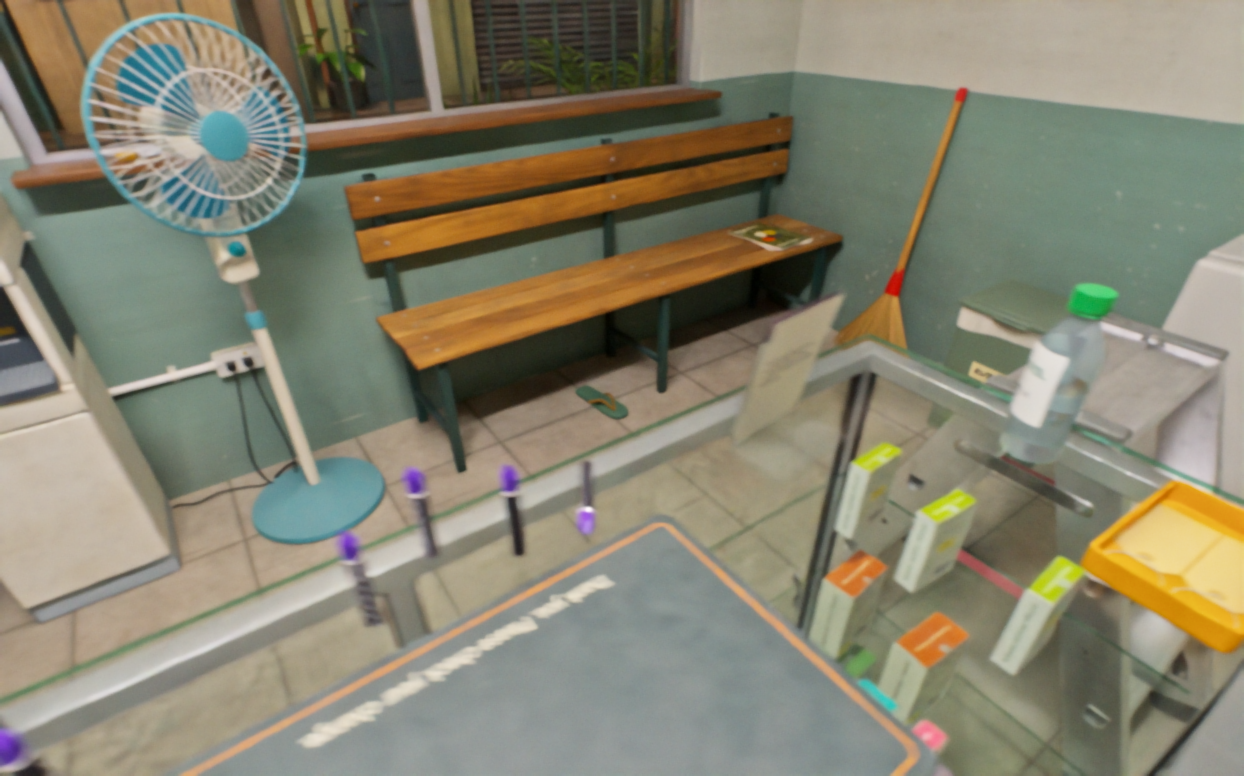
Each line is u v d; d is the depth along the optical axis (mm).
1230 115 1603
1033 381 587
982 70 2033
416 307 2071
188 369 1814
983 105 2063
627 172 2369
